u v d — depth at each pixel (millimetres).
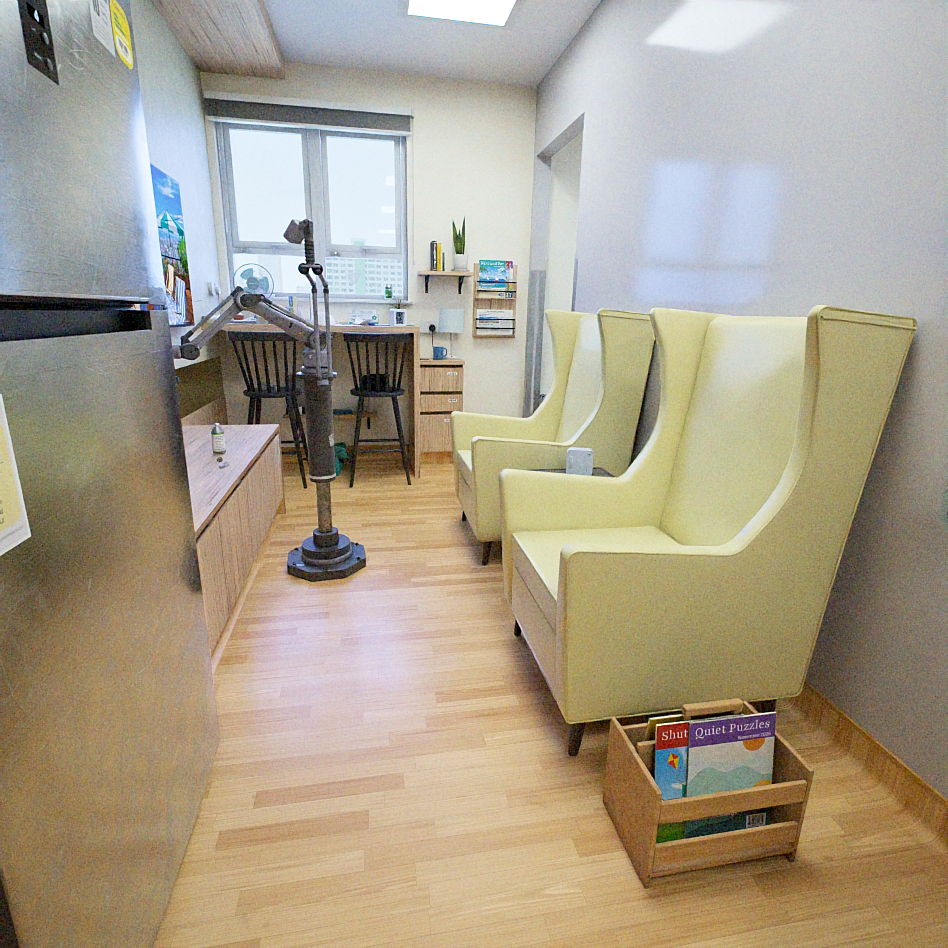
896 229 1328
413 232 4087
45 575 704
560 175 4191
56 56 762
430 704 1686
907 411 1315
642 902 1128
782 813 1233
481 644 1998
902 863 1220
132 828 923
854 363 1259
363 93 3812
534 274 4289
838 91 1478
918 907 1129
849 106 1446
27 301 799
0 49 644
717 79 1977
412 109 3840
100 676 833
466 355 4422
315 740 1536
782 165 1683
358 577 2484
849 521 1410
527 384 4513
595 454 2530
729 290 1946
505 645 1995
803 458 1329
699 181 2101
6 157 650
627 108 2650
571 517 1931
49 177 736
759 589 1409
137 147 1039
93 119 863
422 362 4096
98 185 873
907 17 1286
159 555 1075
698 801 1112
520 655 1938
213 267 3788
